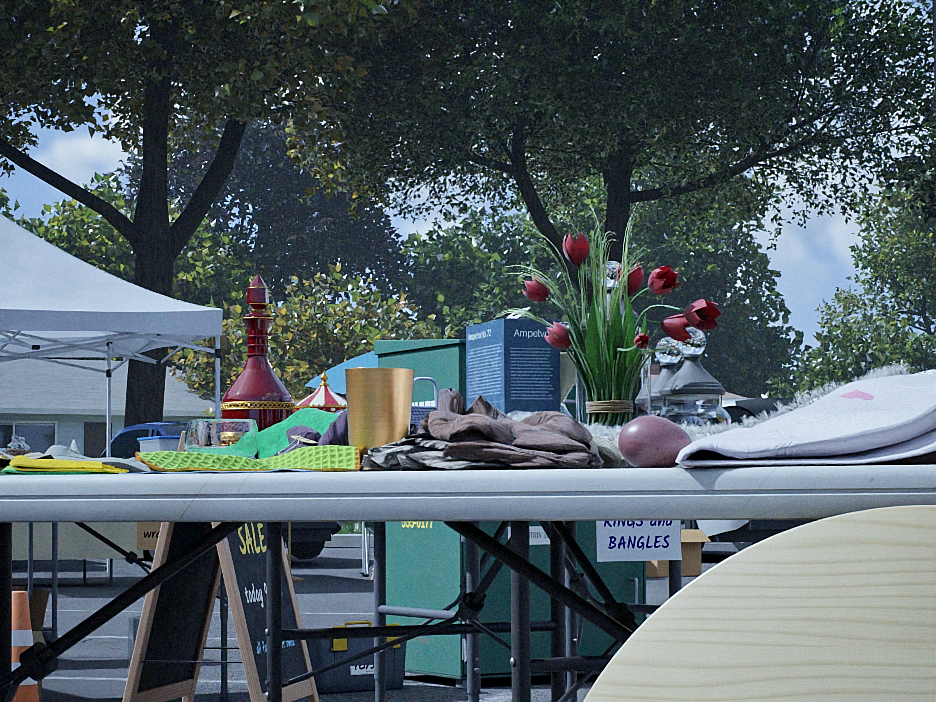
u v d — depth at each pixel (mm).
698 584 2121
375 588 5362
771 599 2095
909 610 2050
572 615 5594
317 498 2290
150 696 6128
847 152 39569
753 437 2237
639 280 3394
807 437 2213
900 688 2038
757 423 2640
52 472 2491
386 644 4319
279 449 2888
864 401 2319
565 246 3383
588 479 2195
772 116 41130
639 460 2408
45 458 2763
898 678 2041
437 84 43151
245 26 37321
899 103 39272
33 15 35291
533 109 39653
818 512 2118
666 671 2114
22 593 6562
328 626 13168
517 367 3490
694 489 2159
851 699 2051
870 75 40097
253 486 2314
